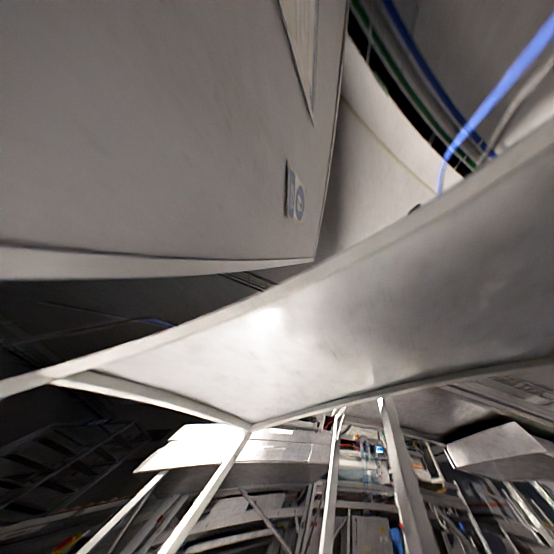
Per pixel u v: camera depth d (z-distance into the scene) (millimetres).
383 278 251
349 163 2089
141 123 286
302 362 378
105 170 265
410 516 279
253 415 537
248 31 423
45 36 235
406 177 2172
